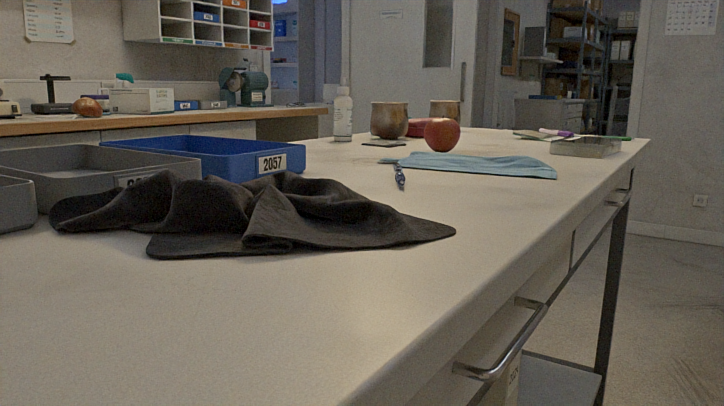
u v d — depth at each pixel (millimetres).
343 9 4261
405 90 4067
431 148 1013
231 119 2386
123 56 2601
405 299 320
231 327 279
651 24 3611
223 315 293
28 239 426
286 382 228
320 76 7709
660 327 2355
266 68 3441
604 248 3529
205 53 3025
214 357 248
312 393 220
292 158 738
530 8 5605
